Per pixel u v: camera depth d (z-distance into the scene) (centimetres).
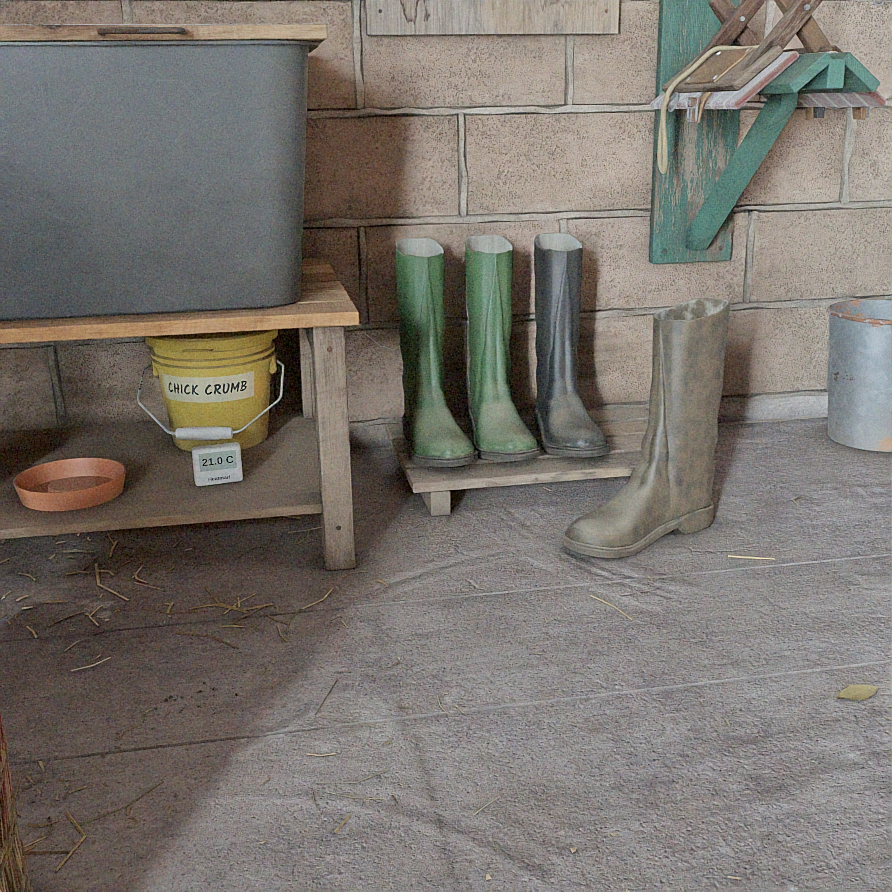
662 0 202.2
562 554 167.4
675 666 133.7
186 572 163.2
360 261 208.7
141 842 103.2
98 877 98.6
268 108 143.5
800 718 122.0
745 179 193.4
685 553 167.0
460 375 219.3
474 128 205.0
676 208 214.3
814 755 115.1
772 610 147.9
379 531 177.7
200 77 140.4
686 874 97.7
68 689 130.8
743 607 148.9
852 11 211.9
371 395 217.0
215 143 143.8
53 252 145.2
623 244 217.4
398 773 113.2
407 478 187.8
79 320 147.5
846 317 208.8
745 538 172.3
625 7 203.5
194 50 139.0
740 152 190.3
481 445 193.0
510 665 134.6
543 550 169.0
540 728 120.9
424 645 139.9
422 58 199.4
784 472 202.5
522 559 165.8
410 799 108.9
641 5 203.9
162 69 139.2
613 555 164.3
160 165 143.6
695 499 173.7
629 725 121.2
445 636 142.2
